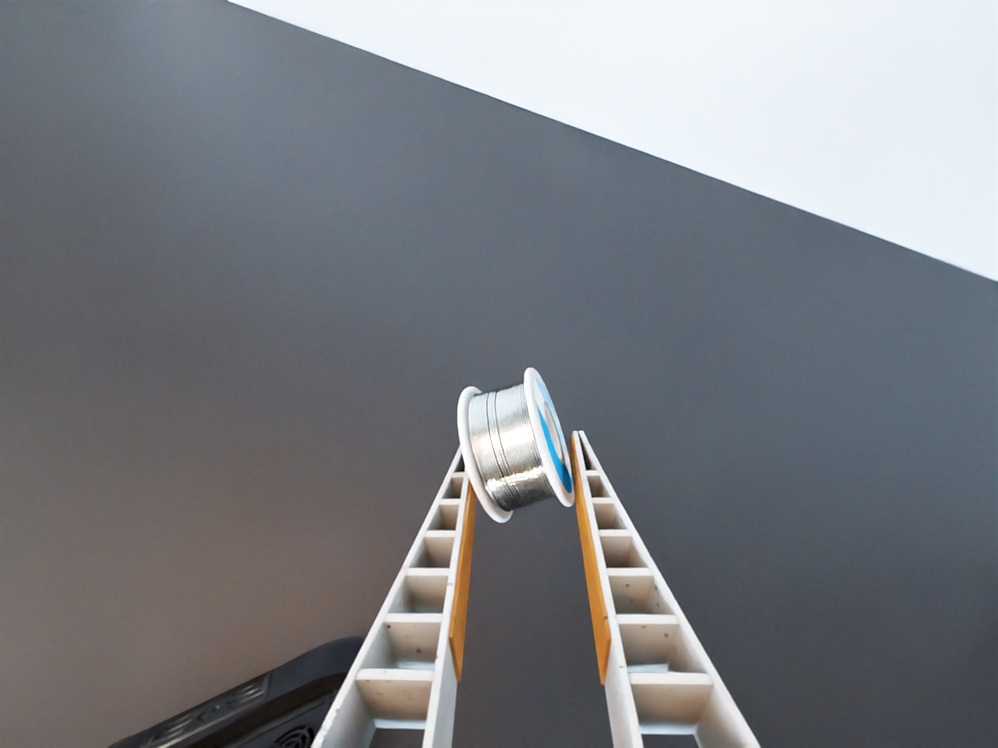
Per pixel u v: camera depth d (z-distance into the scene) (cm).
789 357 43.2
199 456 33.4
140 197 45.3
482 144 54.8
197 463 33.1
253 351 38.1
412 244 45.7
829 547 34.6
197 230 43.9
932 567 34.6
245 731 21.7
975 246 49.7
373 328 40.3
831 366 43.2
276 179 48.4
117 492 31.7
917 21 38.3
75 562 29.4
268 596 29.4
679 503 35.1
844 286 48.7
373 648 10.4
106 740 25.3
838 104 45.0
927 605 33.1
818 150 48.8
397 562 31.2
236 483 32.7
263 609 29.1
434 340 40.3
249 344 38.4
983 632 32.6
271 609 29.1
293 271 42.6
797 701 29.4
